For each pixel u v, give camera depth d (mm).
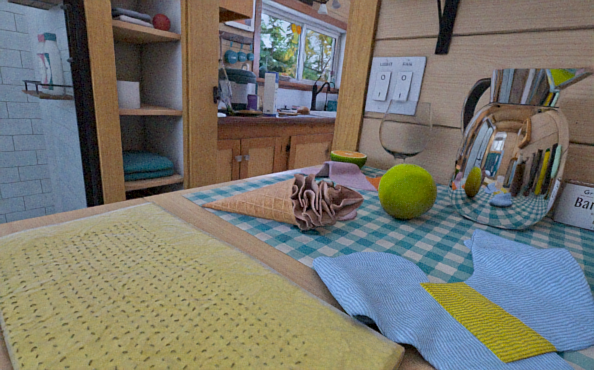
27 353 152
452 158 580
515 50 491
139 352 155
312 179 317
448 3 539
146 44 1372
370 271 245
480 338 189
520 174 350
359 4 644
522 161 347
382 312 202
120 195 1089
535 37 472
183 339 166
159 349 158
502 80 366
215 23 1181
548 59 466
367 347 169
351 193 307
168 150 1386
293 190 310
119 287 203
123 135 1471
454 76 556
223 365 152
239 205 342
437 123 588
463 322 201
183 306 190
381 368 156
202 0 1120
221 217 348
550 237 375
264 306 195
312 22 2786
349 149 716
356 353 164
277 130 1864
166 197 397
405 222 381
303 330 177
